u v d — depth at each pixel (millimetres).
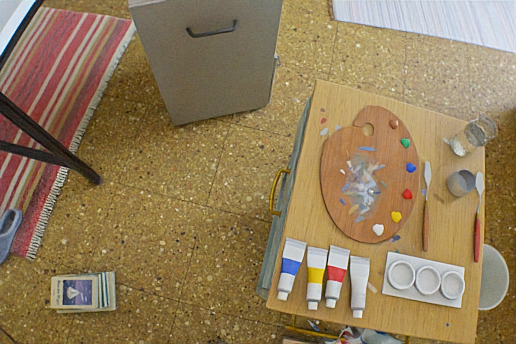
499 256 1111
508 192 1488
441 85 1659
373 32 1739
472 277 594
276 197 1408
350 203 622
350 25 1742
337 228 610
